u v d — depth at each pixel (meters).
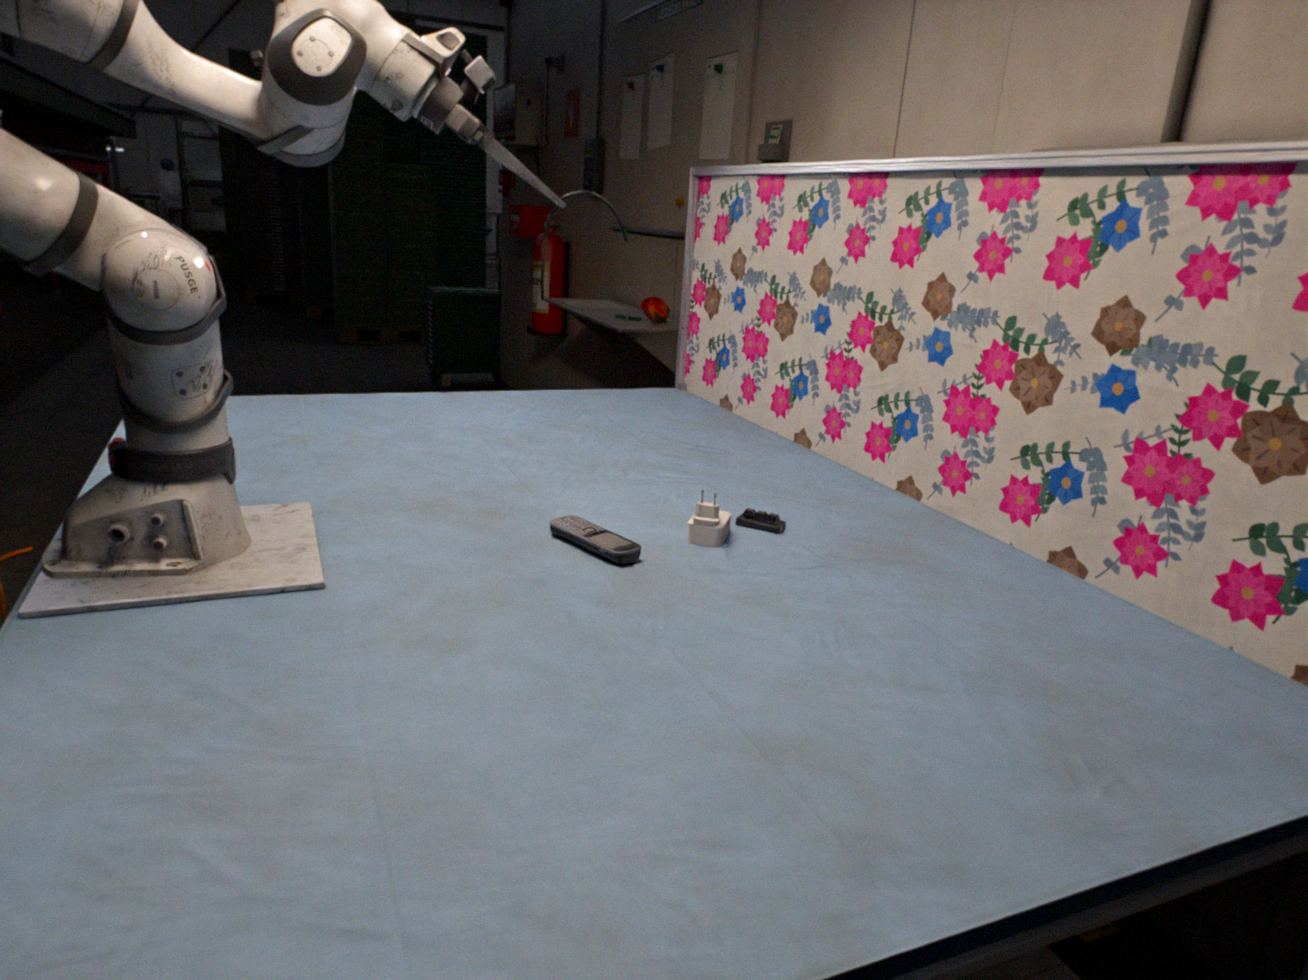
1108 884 0.652
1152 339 1.112
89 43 0.877
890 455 1.600
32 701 0.782
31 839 0.621
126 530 1.009
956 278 1.420
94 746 0.726
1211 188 1.031
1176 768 0.799
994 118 1.690
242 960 0.535
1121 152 1.113
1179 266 1.073
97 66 0.908
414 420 1.856
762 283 1.974
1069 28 1.522
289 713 0.790
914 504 1.517
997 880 0.644
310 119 0.978
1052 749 0.815
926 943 0.583
